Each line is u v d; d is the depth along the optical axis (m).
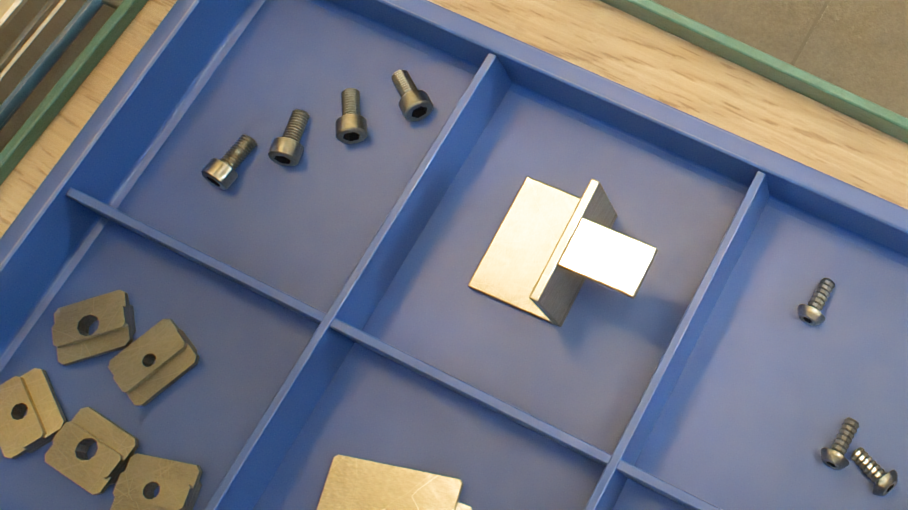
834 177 0.431
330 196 0.427
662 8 0.445
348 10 0.453
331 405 0.400
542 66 0.417
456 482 0.386
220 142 0.435
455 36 0.424
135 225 0.401
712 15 1.393
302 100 0.441
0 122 1.103
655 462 0.391
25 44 0.532
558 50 0.452
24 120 1.355
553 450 0.393
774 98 0.443
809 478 0.389
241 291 0.415
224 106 0.441
